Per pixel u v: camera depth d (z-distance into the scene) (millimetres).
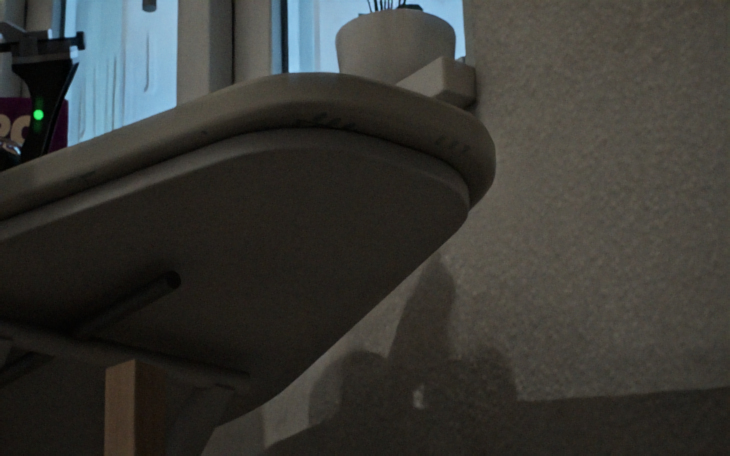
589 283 1276
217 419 1327
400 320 1429
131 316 1263
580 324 1274
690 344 1191
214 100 1057
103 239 1147
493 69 1408
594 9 1334
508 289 1340
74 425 1469
